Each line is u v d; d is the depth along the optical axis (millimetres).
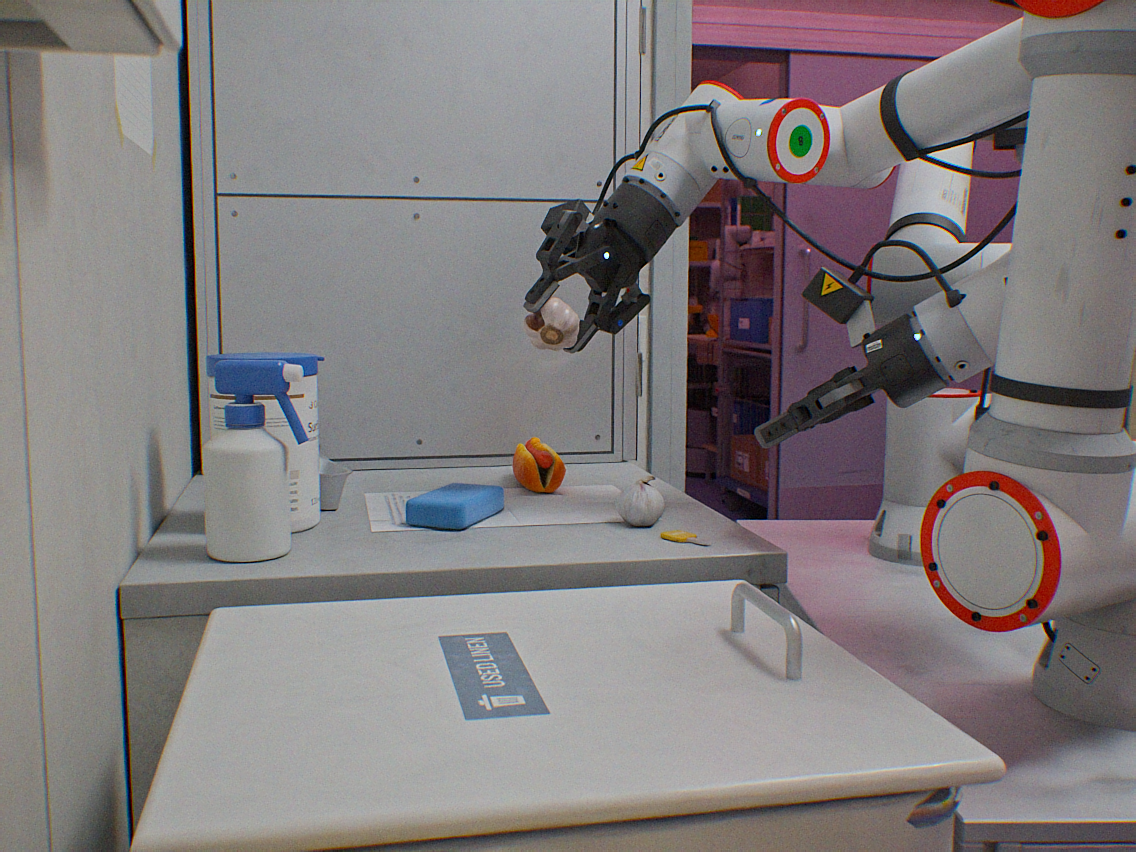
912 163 1194
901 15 4688
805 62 4544
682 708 660
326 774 569
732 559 1003
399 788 553
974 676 980
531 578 967
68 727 725
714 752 597
